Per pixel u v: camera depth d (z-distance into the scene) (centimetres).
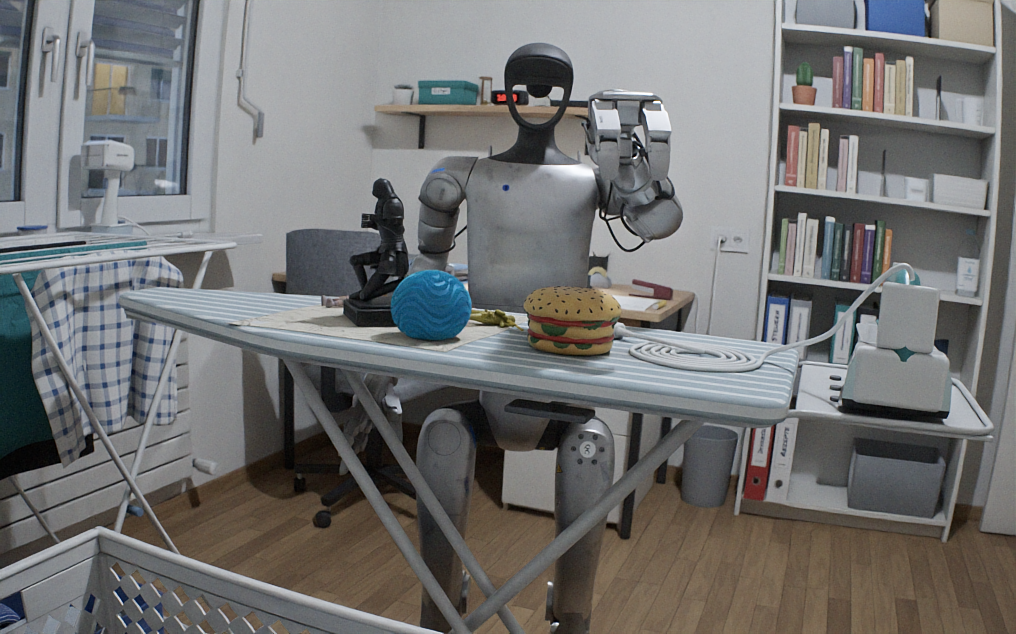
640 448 287.0
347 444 110.8
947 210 252.8
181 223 252.9
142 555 86.2
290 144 298.6
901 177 277.3
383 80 347.1
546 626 209.5
